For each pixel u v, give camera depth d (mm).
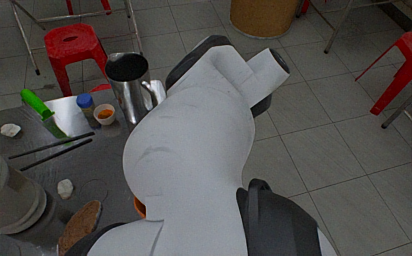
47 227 660
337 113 1864
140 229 197
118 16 2388
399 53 2250
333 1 2657
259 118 1815
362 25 2451
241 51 2184
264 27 2191
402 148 1723
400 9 2423
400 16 2436
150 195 206
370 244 1388
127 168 212
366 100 1942
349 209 1487
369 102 1932
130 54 746
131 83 686
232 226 166
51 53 1441
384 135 1775
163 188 198
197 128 202
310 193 1531
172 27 2327
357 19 2501
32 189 645
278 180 1569
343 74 2083
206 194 193
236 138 233
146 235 187
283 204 175
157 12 2442
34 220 644
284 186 1550
